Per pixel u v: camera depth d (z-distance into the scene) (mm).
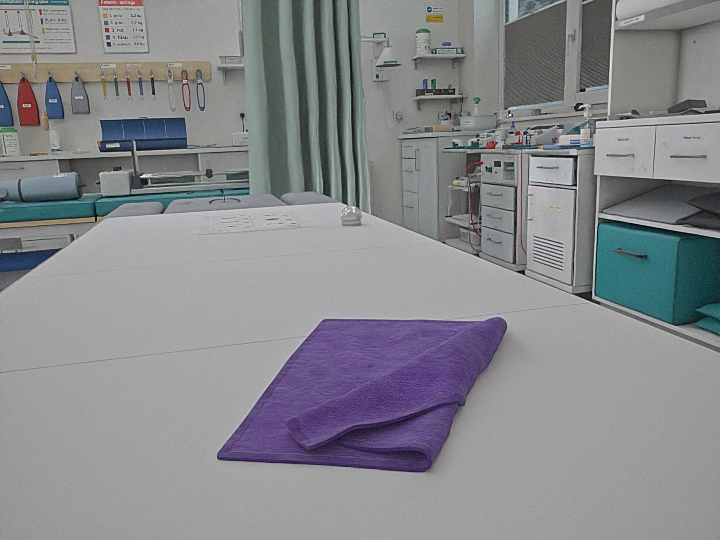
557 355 428
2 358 474
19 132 4329
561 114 3630
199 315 572
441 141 4288
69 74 4315
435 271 716
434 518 251
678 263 2286
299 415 326
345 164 2850
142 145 4230
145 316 576
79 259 904
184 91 4545
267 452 306
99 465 305
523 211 3307
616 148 2546
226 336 504
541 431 320
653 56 2649
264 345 477
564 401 354
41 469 304
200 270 783
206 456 309
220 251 920
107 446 324
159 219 1384
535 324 500
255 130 2713
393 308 566
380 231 1052
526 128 3960
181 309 596
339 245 927
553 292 599
